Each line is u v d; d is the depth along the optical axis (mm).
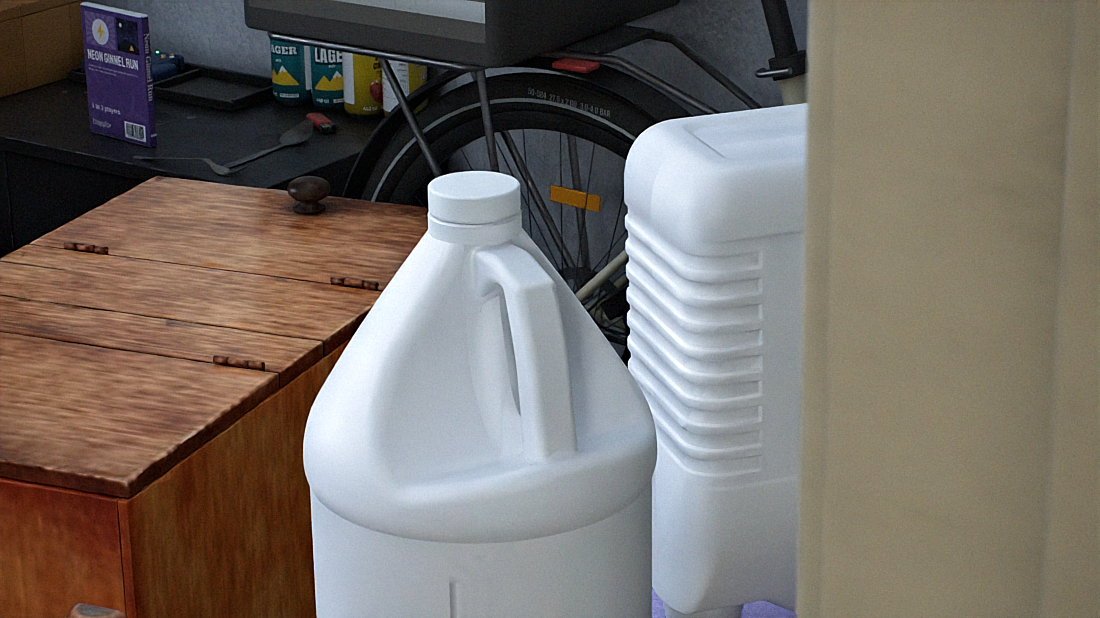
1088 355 324
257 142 3548
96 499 2049
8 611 2127
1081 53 312
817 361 371
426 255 1056
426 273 1052
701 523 1225
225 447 2180
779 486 1224
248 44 3844
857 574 370
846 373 361
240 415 2198
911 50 339
